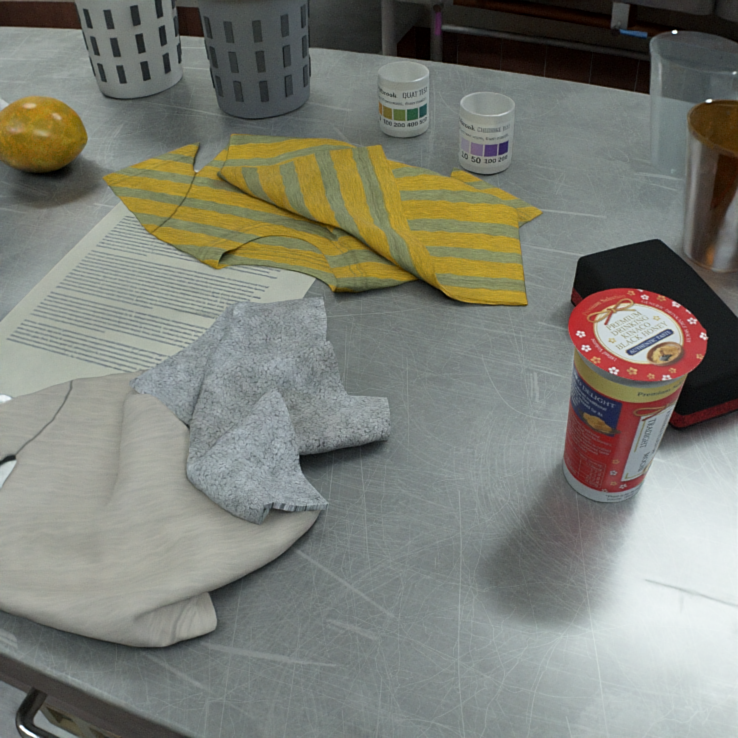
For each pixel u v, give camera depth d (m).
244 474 0.468
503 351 0.578
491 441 0.521
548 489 0.493
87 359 0.587
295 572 0.459
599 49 2.534
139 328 0.608
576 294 0.600
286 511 0.471
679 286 0.555
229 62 0.791
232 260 0.660
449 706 0.401
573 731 0.388
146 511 0.469
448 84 0.873
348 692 0.408
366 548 0.469
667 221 0.683
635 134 0.789
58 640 0.432
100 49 0.845
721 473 0.495
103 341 0.600
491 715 0.396
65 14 3.345
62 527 0.465
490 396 0.548
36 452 0.523
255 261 0.658
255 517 0.453
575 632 0.426
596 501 0.485
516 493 0.492
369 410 0.525
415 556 0.464
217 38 0.778
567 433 0.478
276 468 0.487
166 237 0.685
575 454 0.472
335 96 0.861
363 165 0.727
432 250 0.655
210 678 0.415
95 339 0.602
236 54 0.781
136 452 0.490
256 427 0.490
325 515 0.486
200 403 0.516
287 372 0.534
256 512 0.450
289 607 0.444
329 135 0.801
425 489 0.497
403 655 0.422
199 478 0.472
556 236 0.671
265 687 0.411
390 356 0.578
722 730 0.382
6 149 0.738
